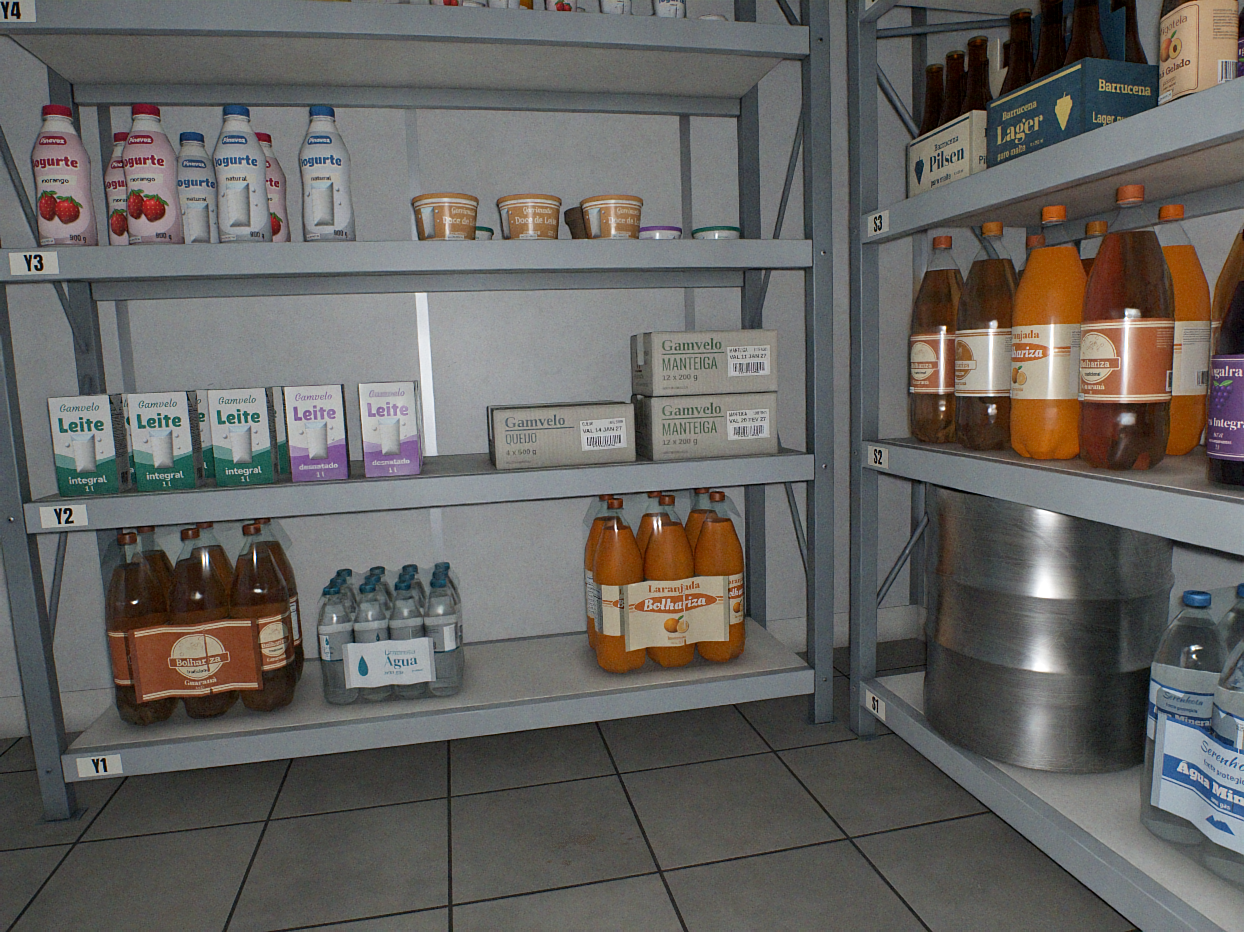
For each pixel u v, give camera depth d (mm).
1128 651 1132
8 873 1184
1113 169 882
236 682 1449
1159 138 812
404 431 1431
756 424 1550
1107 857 956
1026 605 1150
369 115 1670
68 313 1499
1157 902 871
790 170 1602
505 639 1850
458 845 1248
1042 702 1156
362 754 1561
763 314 1910
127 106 1569
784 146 1870
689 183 1831
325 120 1352
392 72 1551
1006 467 1088
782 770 1446
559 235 1785
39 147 1246
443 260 1354
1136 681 1144
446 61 1509
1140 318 941
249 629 1435
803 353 1944
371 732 1426
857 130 1413
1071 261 1074
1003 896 1074
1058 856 1026
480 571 1840
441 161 1712
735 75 1643
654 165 1811
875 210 1375
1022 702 1170
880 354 1988
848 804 1324
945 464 1226
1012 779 1151
